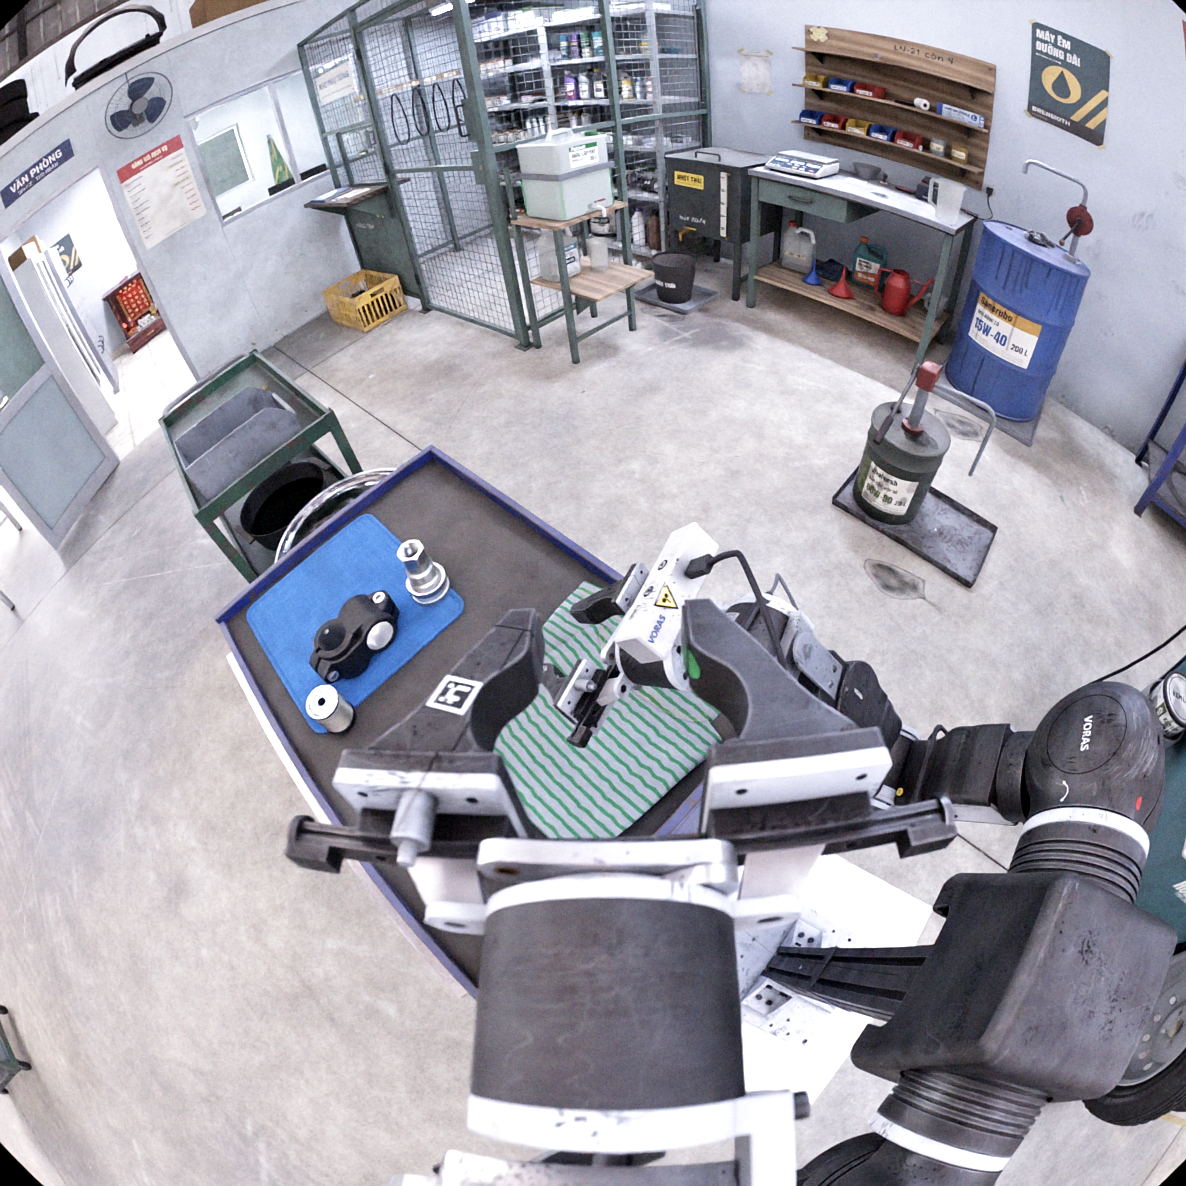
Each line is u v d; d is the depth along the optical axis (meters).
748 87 2.261
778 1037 0.662
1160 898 0.634
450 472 0.867
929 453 1.577
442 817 0.125
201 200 2.307
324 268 3.354
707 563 0.321
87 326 3.238
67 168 1.359
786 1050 0.652
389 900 0.486
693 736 0.570
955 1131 0.120
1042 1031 0.123
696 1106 0.062
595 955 0.083
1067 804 0.221
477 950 0.461
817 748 0.116
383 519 0.820
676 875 0.103
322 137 2.552
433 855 0.123
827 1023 0.669
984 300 1.873
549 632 0.660
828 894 0.809
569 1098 0.062
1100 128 1.038
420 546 0.656
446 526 0.796
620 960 0.082
